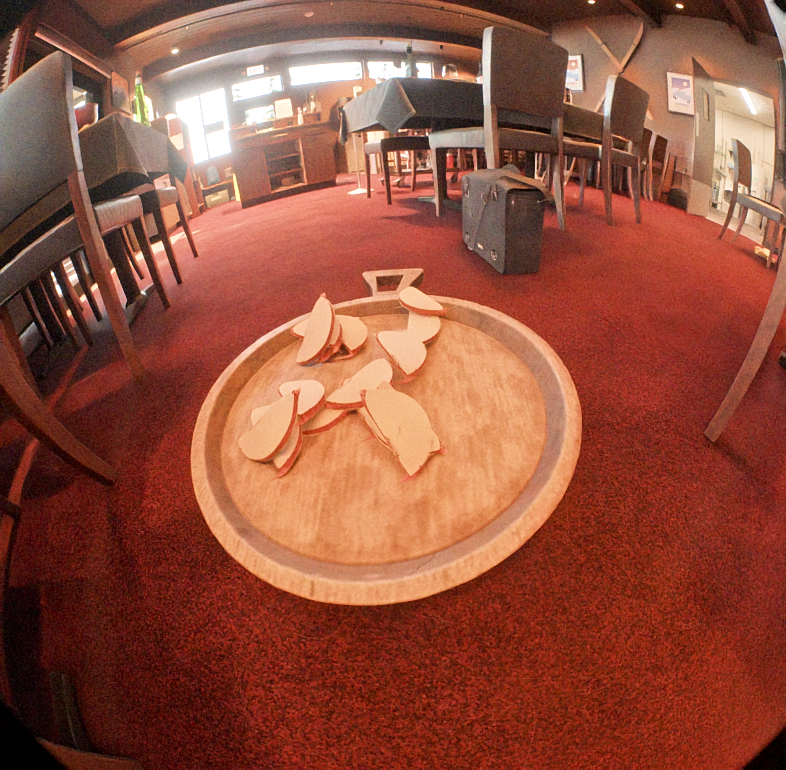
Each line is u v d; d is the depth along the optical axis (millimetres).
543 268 970
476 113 1256
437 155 1407
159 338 835
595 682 181
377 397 292
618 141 2893
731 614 167
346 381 358
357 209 2027
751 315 702
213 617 265
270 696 197
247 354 400
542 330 680
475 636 254
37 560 240
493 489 246
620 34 2046
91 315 1227
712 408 437
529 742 144
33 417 237
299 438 286
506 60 803
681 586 232
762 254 1452
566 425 265
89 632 188
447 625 268
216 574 312
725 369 513
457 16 3119
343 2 2433
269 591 301
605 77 2809
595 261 1027
